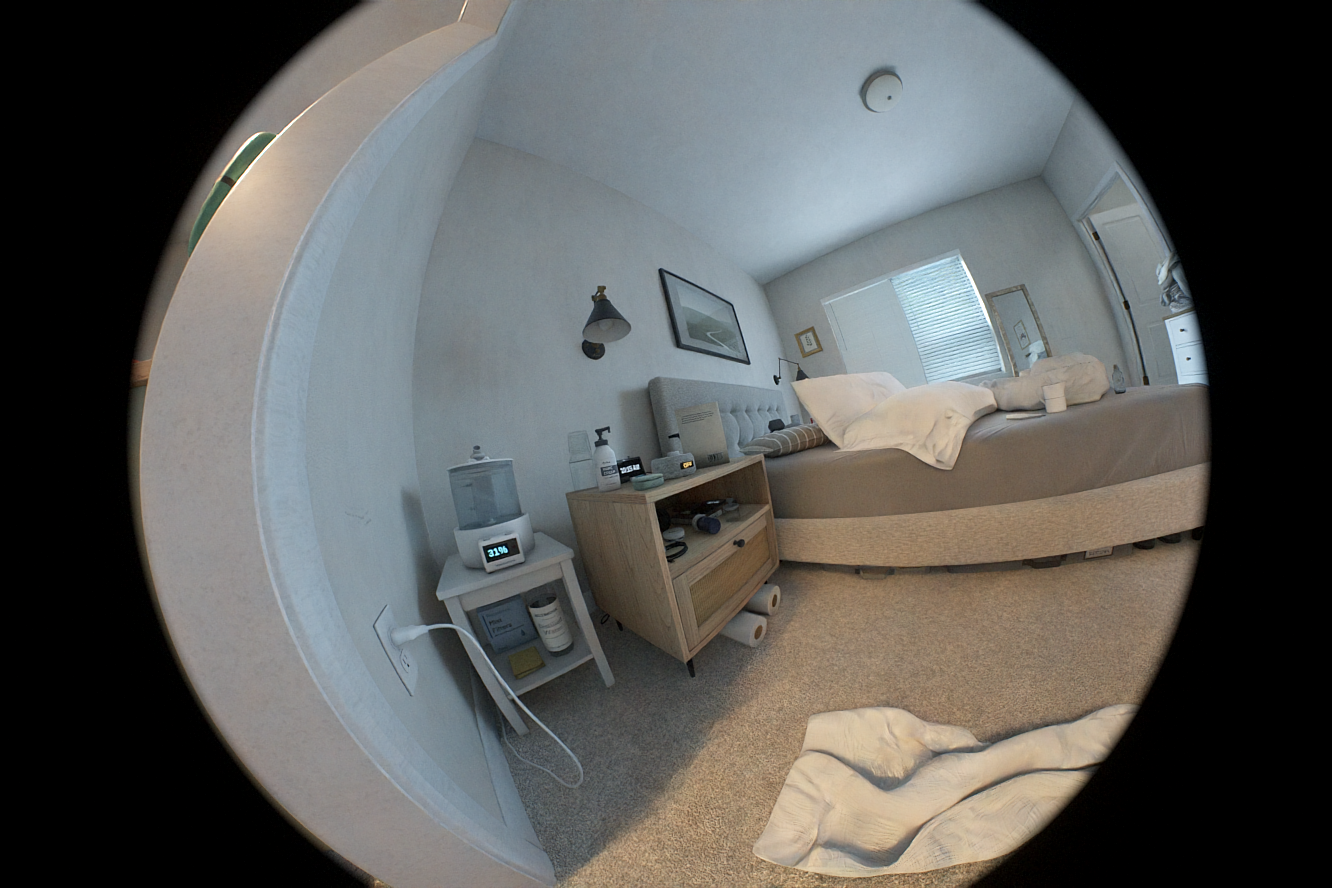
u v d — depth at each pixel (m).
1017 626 0.193
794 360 3.062
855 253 2.186
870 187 1.329
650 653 0.605
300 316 0.075
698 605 0.500
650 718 0.374
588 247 1.173
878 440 0.710
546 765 0.241
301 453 0.089
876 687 0.293
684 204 1.685
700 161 1.254
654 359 1.380
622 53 0.431
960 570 0.456
